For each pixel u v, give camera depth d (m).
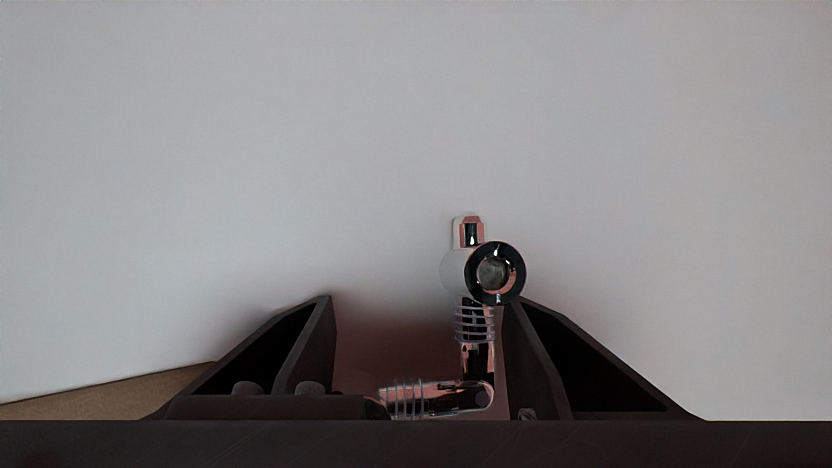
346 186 0.134
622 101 0.151
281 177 0.131
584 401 0.104
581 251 0.145
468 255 0.111
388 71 0.139
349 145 0.135
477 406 0.124
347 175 0.134
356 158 0.135
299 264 0.130
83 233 0.122
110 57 0.126
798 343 0.155
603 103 0.150
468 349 0.124
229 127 0.130
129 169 0.125
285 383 0.078
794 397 0.153
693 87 0.156
